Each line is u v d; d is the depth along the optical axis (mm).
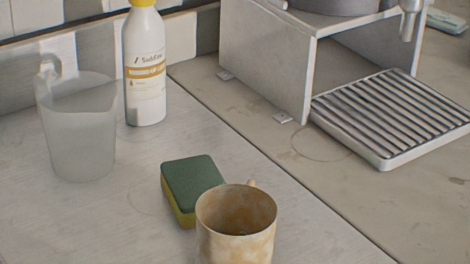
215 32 1185
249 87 1115
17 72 1008
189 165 895
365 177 941
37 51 1011
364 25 1184
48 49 1020
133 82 976
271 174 939
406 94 1081
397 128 1002
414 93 1112
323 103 1044
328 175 942
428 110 1040
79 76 1074
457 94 1124
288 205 890
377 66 1186
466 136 1028
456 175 951
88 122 1021
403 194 914
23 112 1037
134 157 958
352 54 1217
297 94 1019
